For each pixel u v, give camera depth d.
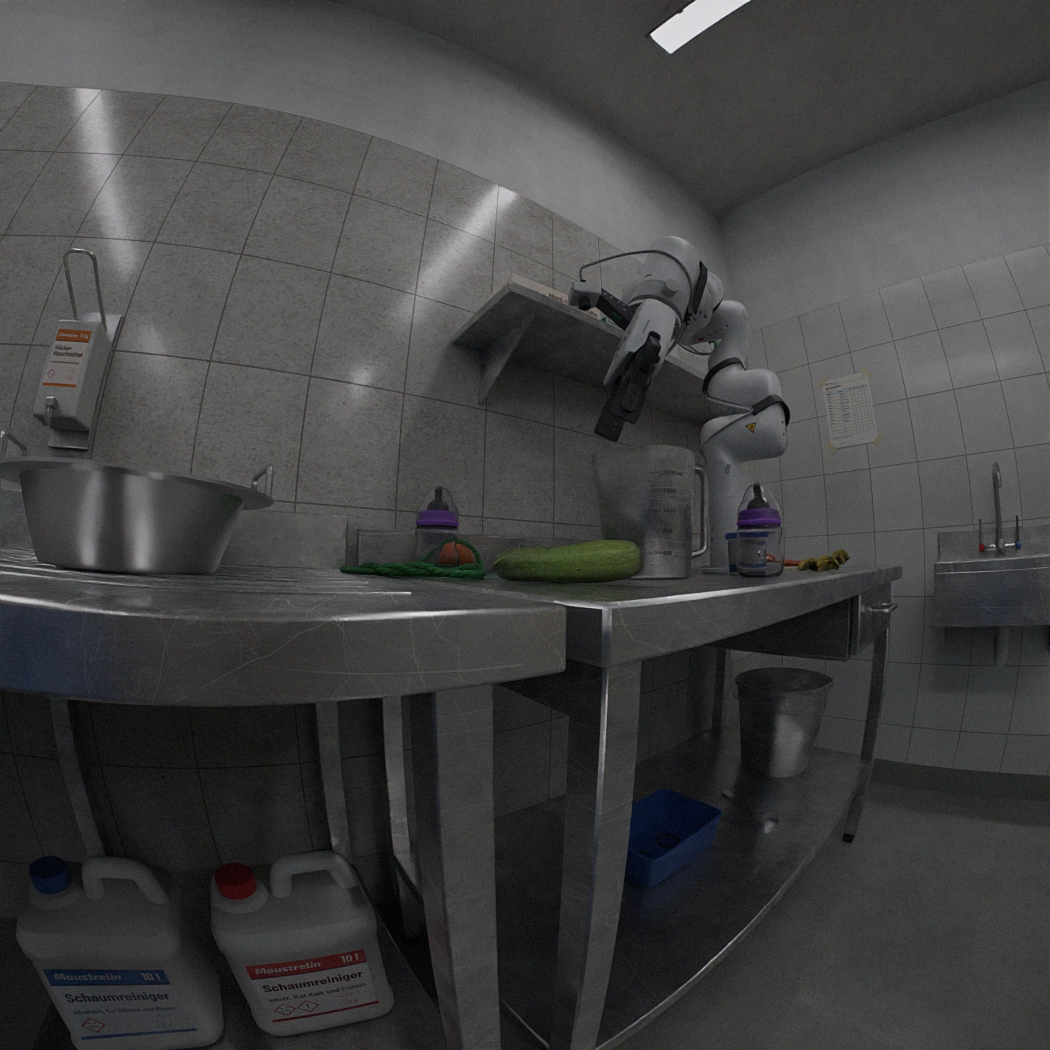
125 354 0.538
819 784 0.840
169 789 0.516
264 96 0.648
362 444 0.807
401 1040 0.251
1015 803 0.641
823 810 0.721
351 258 0.805
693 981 0.352
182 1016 0.157
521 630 0.219
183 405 0.609
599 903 0.261
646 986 0.352
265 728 0.646
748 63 0.958
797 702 0.914
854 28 0.617
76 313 0.428
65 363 0.407
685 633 0.284
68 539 0.211
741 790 0.895
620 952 0.429
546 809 0.887
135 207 0.512
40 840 0.314
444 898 0.203
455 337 0.920
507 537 0.955
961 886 0.474
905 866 0.655
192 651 0.131
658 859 0.579
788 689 1.128
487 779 0.231
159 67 0.453
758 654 1.669
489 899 0.220
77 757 0.378
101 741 0.456
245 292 0.674
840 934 0.523
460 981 0.195
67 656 0.099
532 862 0.680
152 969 0.164
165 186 0.545
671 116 1.328
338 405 0.783
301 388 0.741
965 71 0.535
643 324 0.458
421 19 0.870
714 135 1.389
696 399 1.233
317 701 0.158
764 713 0.961
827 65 0.833
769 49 0.860
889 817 0.909
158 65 0.449
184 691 0.127
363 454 0.807
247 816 0.591
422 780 0.227
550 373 1.101
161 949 0.180
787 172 1.501
